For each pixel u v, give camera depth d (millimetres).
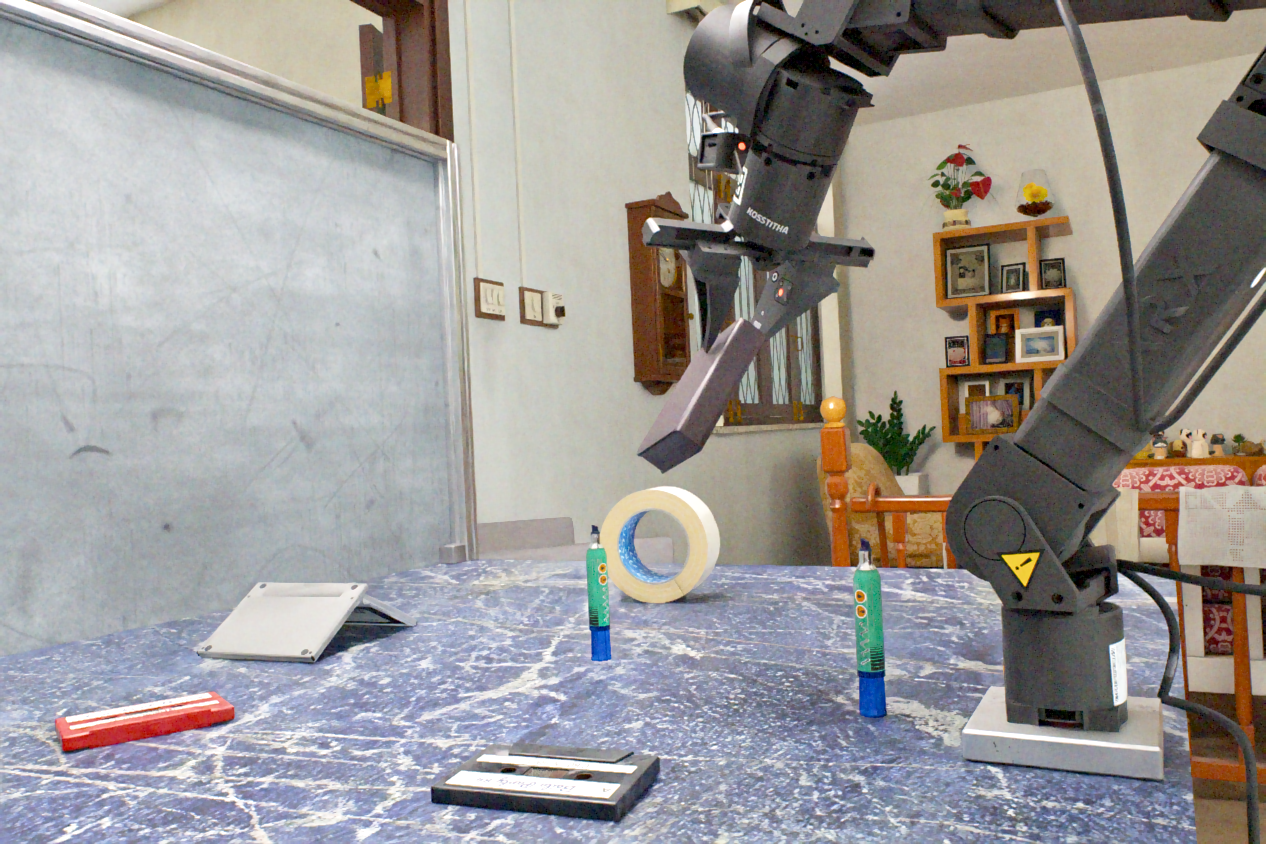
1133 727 503
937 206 6066
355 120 1307
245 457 1163
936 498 2557
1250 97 448
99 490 1001
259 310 1190
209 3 4010
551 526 2628
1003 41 4979
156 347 1066
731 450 4632
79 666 853
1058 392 503
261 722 651
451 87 2784
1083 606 498
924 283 6111
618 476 3611
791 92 590
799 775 505
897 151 6169
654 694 675
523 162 3128
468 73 2871
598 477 3476
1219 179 459
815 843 422
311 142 1276
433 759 558
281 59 3836
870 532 4785
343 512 1298
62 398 972
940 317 6071
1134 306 441
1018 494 514
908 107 5961
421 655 835
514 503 3001
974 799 462
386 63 2773
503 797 476
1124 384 486
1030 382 5845
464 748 576
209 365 1124
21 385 937
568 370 3323
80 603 979
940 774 496
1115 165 423
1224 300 460
